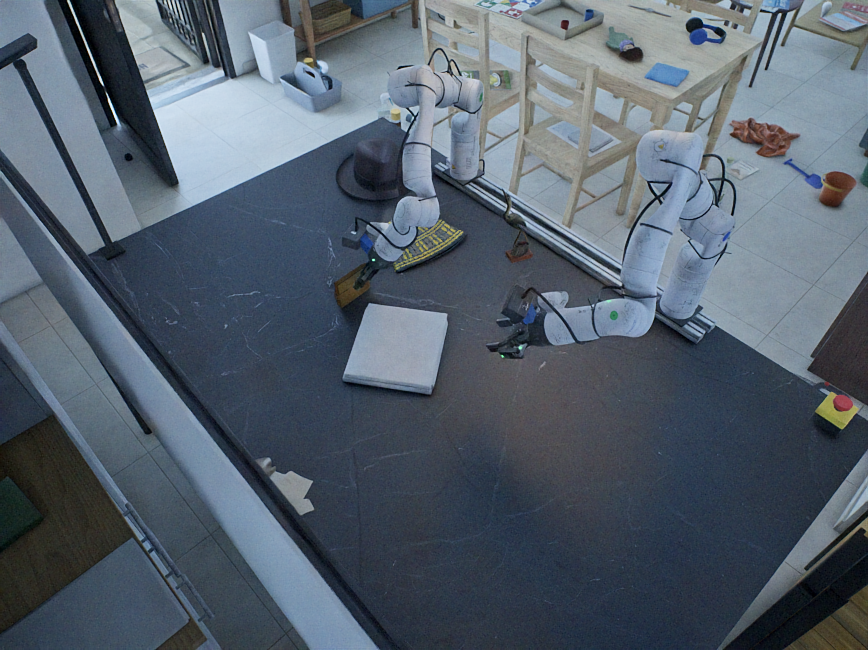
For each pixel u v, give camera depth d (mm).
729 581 1333
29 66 2575
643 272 1220
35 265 1736
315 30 4357
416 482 1482
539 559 1364
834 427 1546
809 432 1567
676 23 3240
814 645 1619
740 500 1451
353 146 2375
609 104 4160
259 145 3866
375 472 1499
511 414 1604
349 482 1483
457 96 1963
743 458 1521
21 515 1377
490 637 1263
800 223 3377
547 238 1991
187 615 1248
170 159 3488
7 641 1217
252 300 1863
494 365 1705
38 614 1249
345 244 1732
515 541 1390
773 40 4300
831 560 1425
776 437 1558
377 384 1638
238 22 4209
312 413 1607
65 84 2703
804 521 1418
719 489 1469
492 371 1692
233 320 1812
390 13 5026
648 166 1219
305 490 1469
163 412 943
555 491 1467
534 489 1470
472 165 2144
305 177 2251
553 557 1367
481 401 1629
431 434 1566
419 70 1570
